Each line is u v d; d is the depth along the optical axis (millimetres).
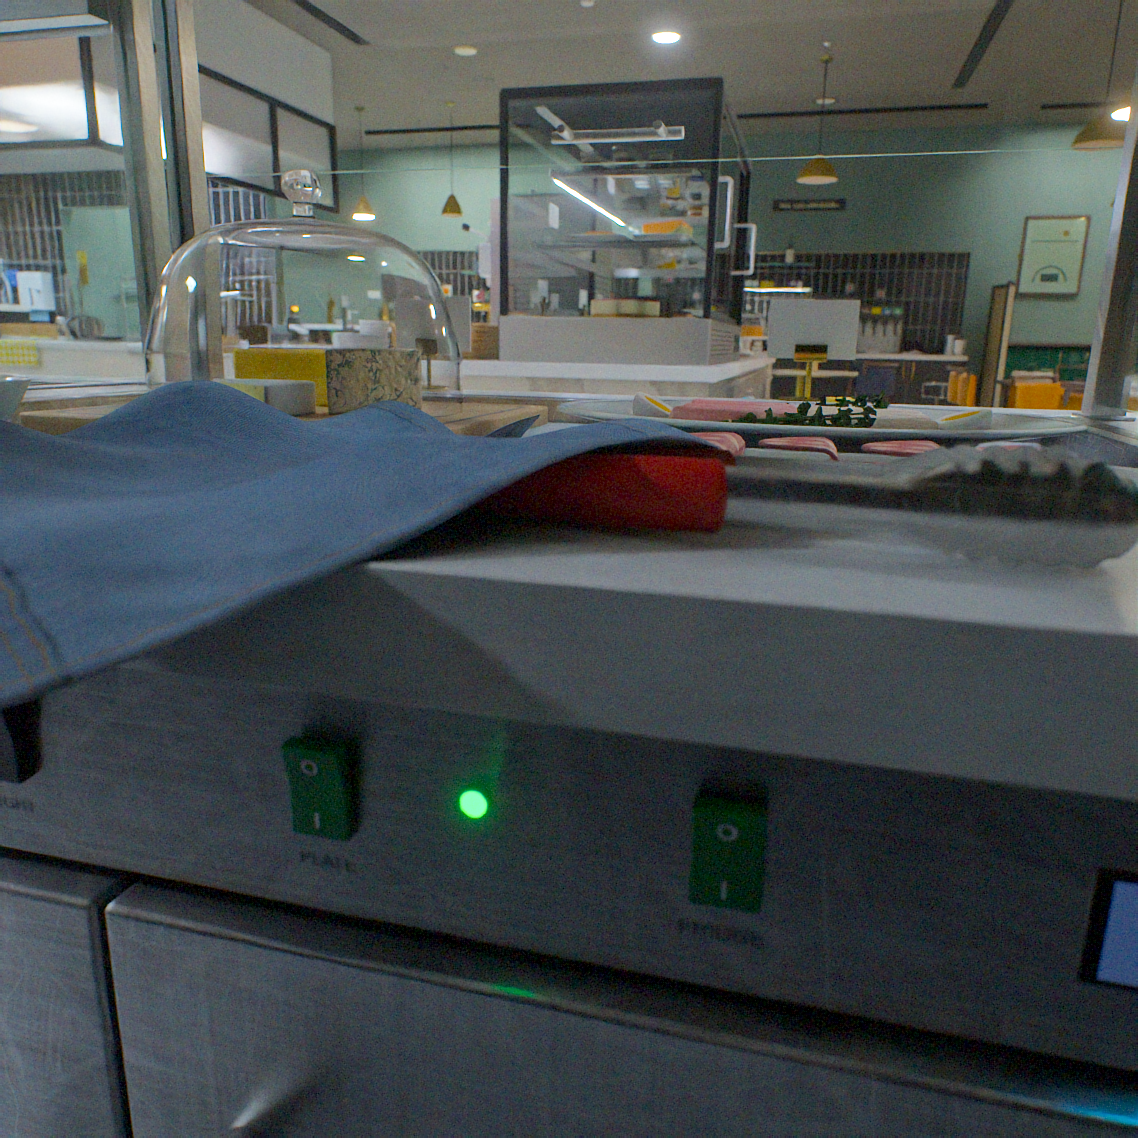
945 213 9573
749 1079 248
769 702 218
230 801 289
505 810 262
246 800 287
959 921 234
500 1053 269
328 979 280
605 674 227
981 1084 234
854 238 9862
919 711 209
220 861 296
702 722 224
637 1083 258
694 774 244
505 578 229
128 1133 328
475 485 259
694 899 247
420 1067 279
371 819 276
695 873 245
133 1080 315
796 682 215
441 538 271
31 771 309
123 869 309
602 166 2565
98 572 243
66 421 694
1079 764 202
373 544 242
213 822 293
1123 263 770
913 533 252
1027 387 4398
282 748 267
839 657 211
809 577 233
